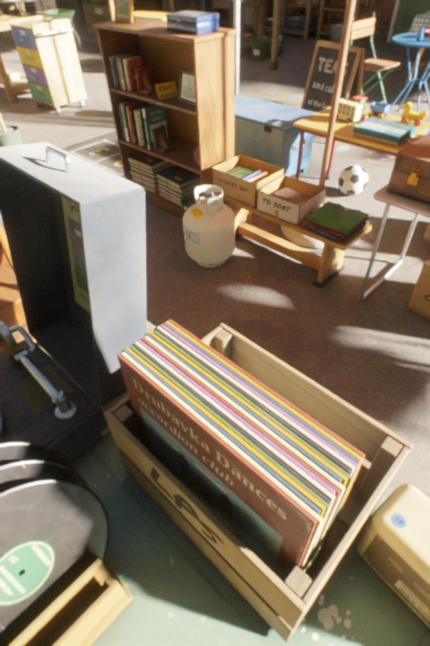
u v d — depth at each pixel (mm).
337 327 2085
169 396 483
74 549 573
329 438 439
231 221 2304
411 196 1730
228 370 511
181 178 2830
